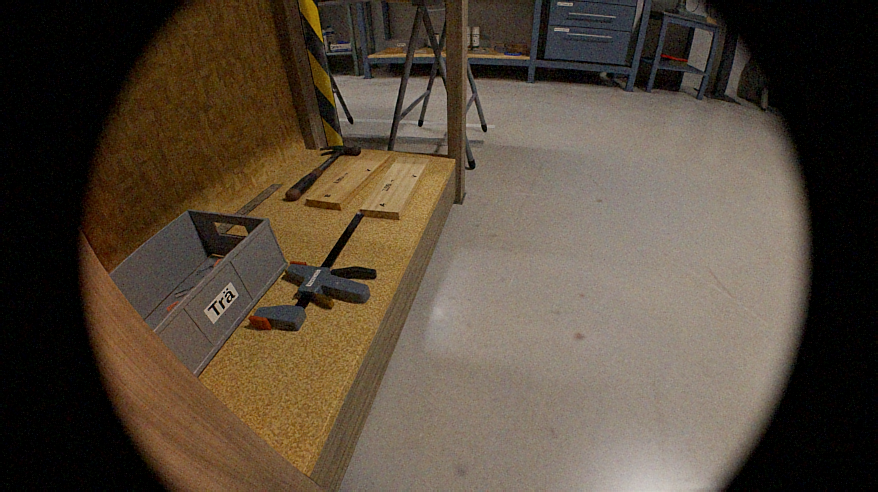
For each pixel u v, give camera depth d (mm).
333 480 414
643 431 503
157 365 147
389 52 2761
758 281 762
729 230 943
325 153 1026
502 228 967
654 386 565
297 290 560
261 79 829
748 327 651
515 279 797
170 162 617
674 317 688
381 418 540
